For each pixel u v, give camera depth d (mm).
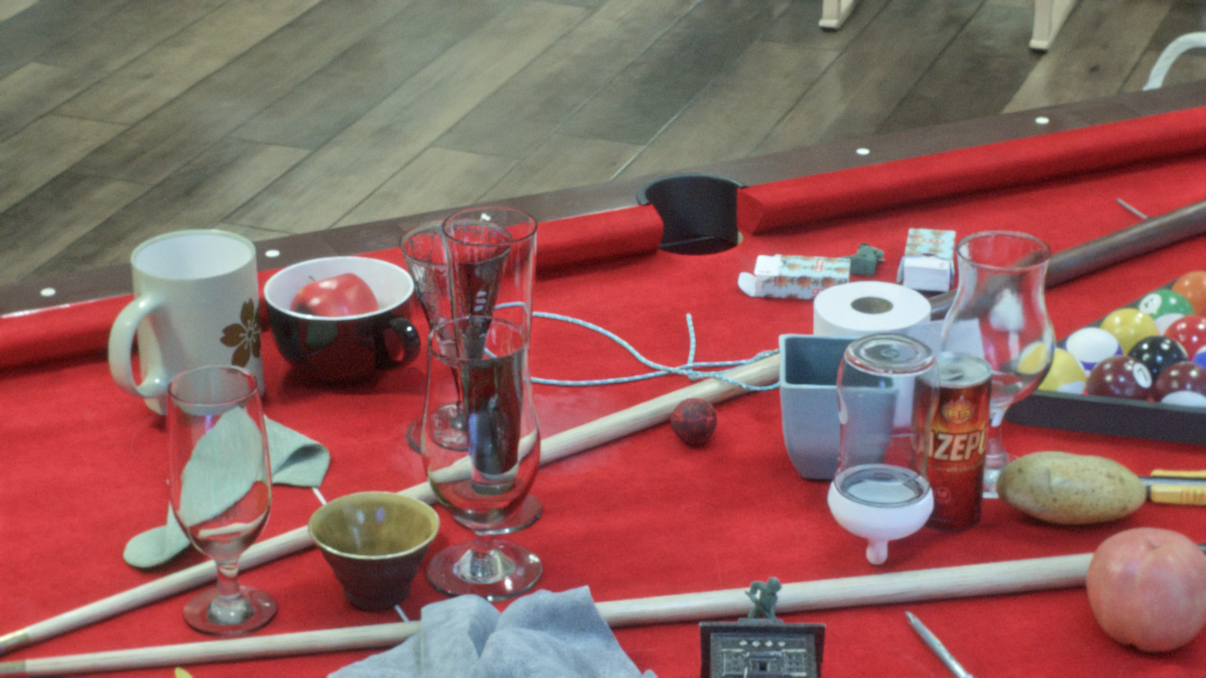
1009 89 4947
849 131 4762
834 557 1927
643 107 4875
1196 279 2235
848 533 1957
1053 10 5276
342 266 2224
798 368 2058
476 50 5156
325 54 5140
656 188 2456
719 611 1845
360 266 2222
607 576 1905
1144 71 5029
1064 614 1855
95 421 2124
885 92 4937
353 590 1851
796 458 2009
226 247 2157
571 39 5209
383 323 2129
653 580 1899
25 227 4399
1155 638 1783
